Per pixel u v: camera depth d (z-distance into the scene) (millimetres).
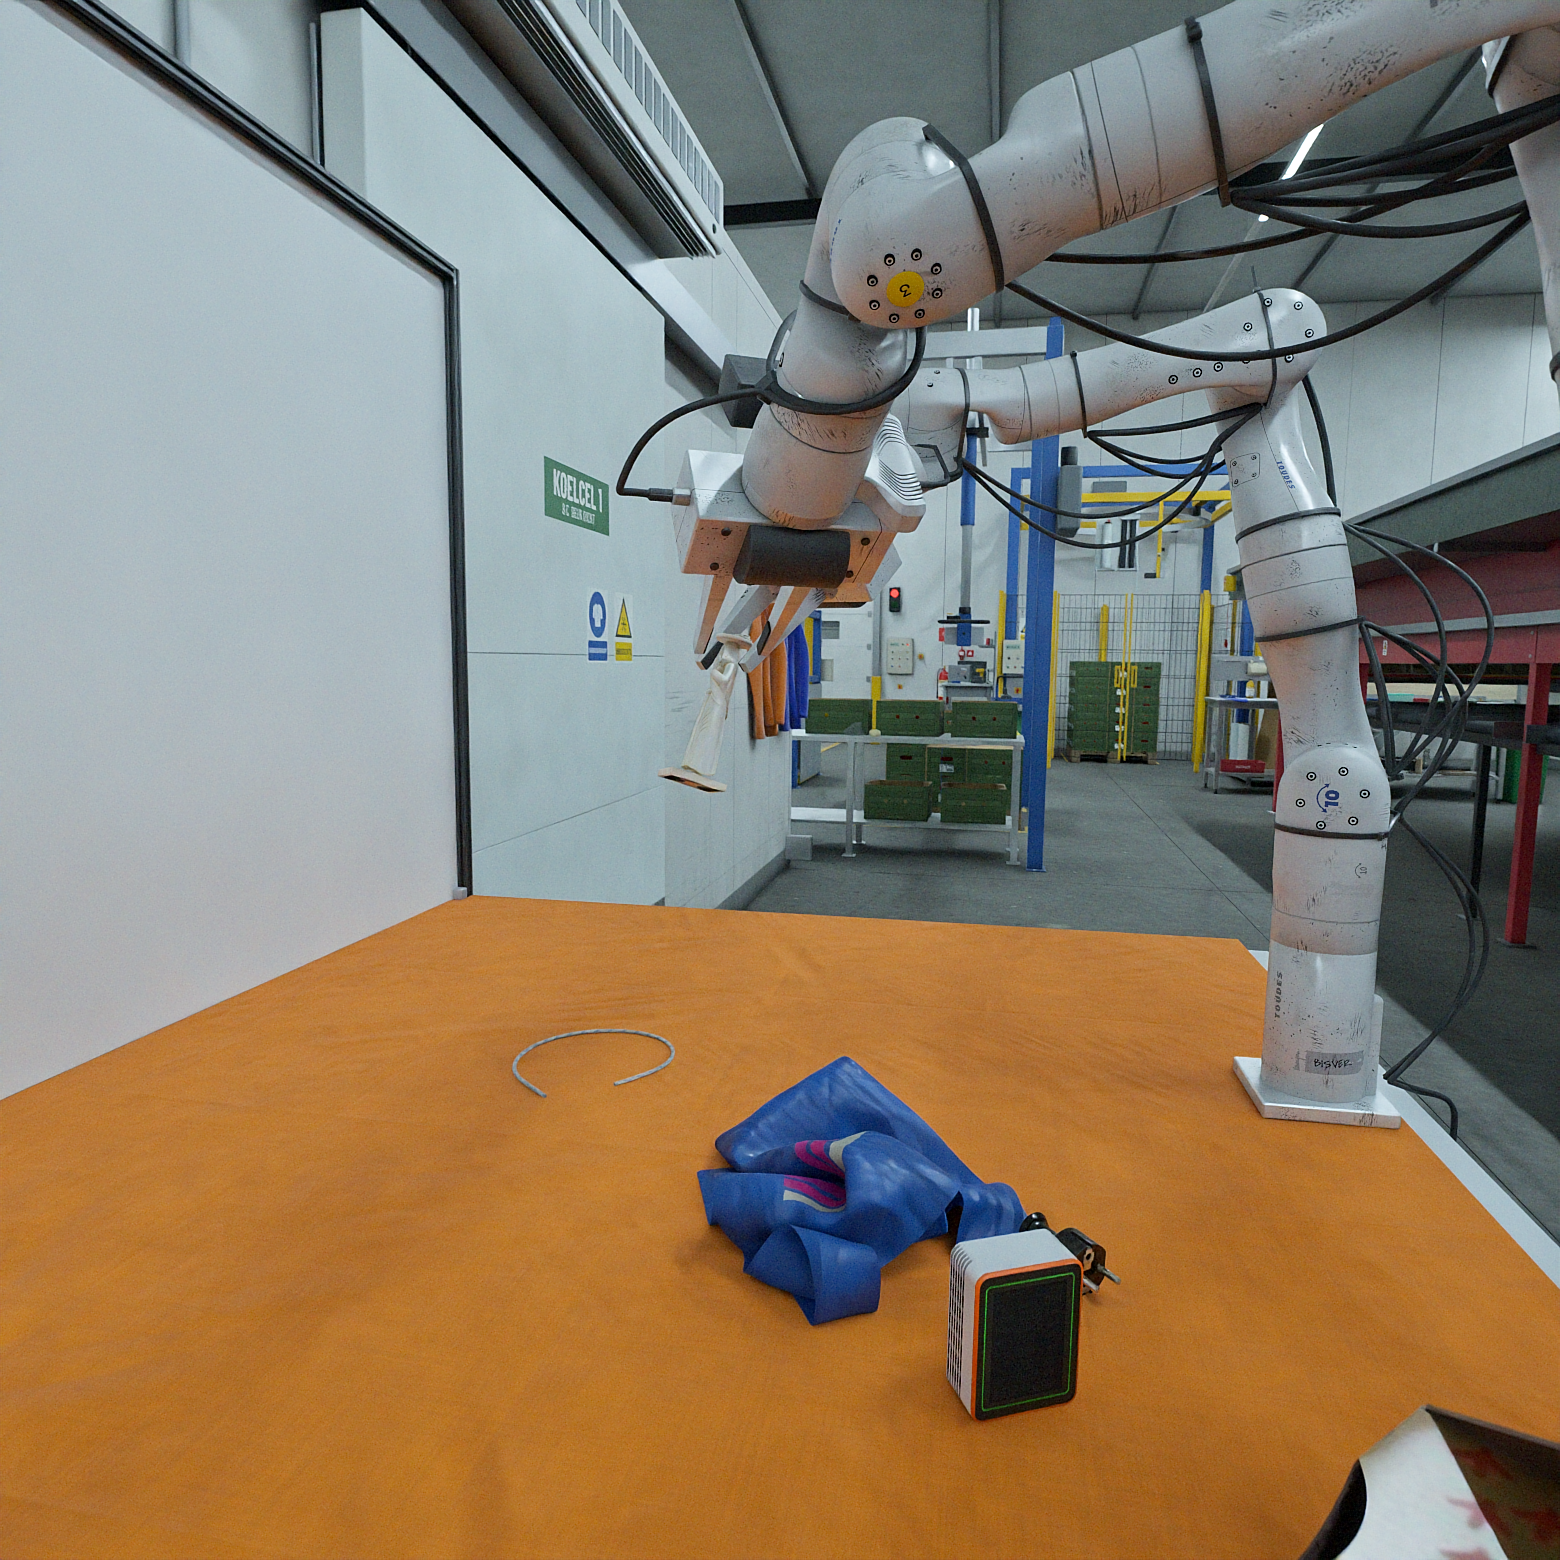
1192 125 445
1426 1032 3435
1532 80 447
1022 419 970
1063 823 7881
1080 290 13236
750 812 5128
